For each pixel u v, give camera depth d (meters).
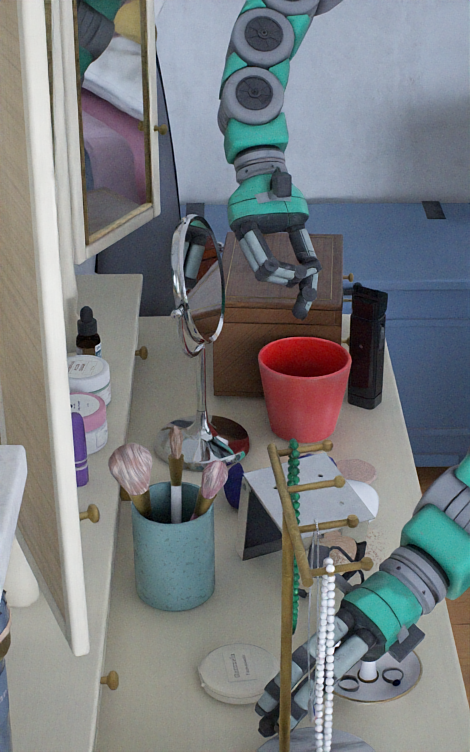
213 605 1.370
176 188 2.166
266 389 1.621
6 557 0.670
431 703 1.238
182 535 1.314
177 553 1.323
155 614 1.358
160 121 1.991
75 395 1.477
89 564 1.289
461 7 2.930
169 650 1.309
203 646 1.314
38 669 1.157
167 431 1.637
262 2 1.610
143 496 1.313
